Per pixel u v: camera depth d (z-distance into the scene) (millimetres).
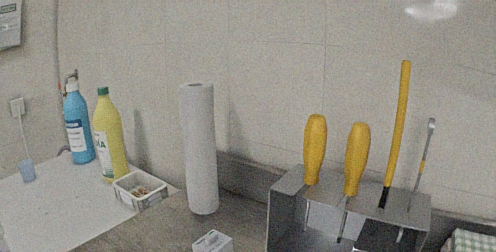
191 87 446
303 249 420
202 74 594
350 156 336
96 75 910
